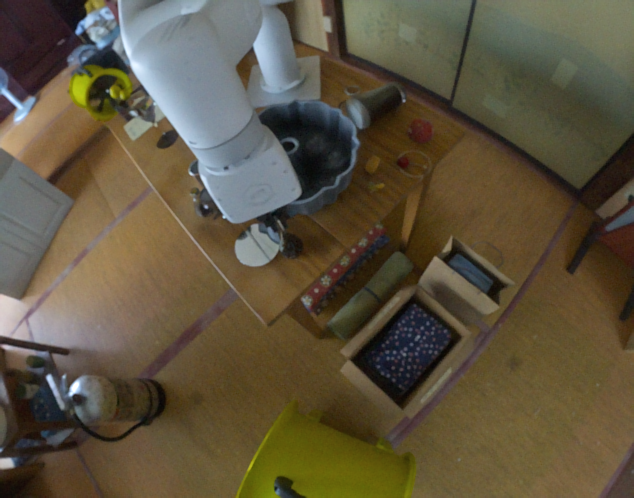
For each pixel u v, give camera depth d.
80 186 1.796
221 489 0.983
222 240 0.605
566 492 0.762
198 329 1.267
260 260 0.568
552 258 1.137
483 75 1.206
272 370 1.157
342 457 0.709
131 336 1.301
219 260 0.588
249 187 0.340
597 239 1.020
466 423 0.959
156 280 1.399
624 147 0.872
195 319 1.288
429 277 1.051
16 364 1.334
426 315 0.988
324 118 0.611
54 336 1.367
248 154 0.290
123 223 1.582
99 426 1.139
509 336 1.053
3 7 1.878
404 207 1.347
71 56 2.780
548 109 1.063
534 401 0.936
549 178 1.286
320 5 1.585
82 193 1.762
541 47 0.893
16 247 1.428
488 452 0.898
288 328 1.216
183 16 0.193
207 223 0.628
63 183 1.856
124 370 1.238
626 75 0.698
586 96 0.881
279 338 1.205
